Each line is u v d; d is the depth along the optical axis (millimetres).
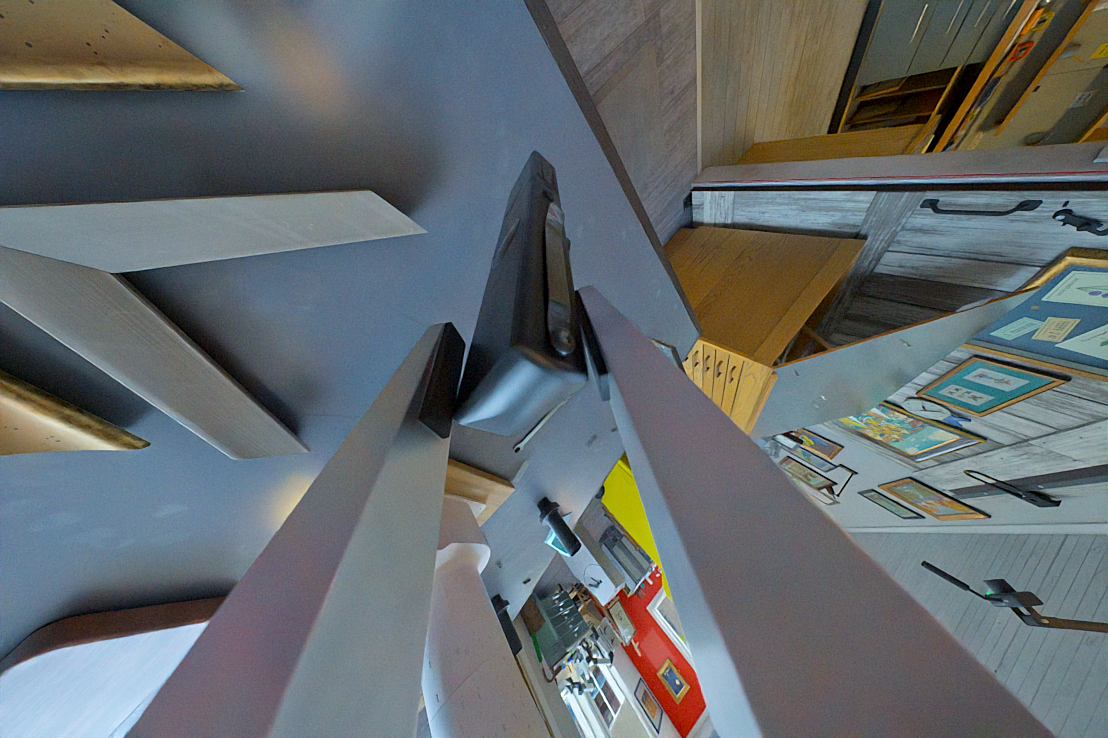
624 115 1168
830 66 2127
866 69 2226
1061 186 844
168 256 134
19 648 171
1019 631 1662
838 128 2639
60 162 116
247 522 229
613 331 52
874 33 2079
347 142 165
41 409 131
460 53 178
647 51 1102
